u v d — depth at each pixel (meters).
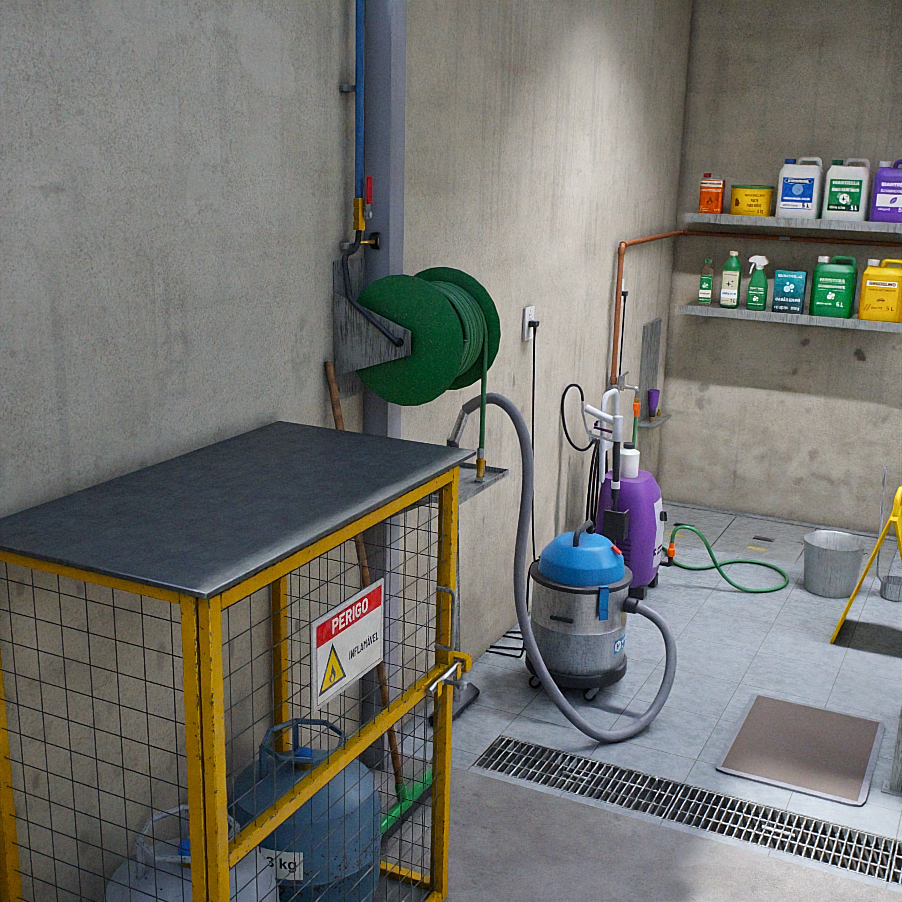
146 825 2.312
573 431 4.835
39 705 2.228
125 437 2.342
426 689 2.562
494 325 3.066
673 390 6.016
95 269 2.199
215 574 1.831
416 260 3.364
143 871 2.285
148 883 2.265
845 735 3.720
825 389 5.669
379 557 3.293
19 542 1.951
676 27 5.343
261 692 2.938
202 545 1.959
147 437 2.403
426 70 3.257
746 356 5.805
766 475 5.899
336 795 2.610
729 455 5.962
